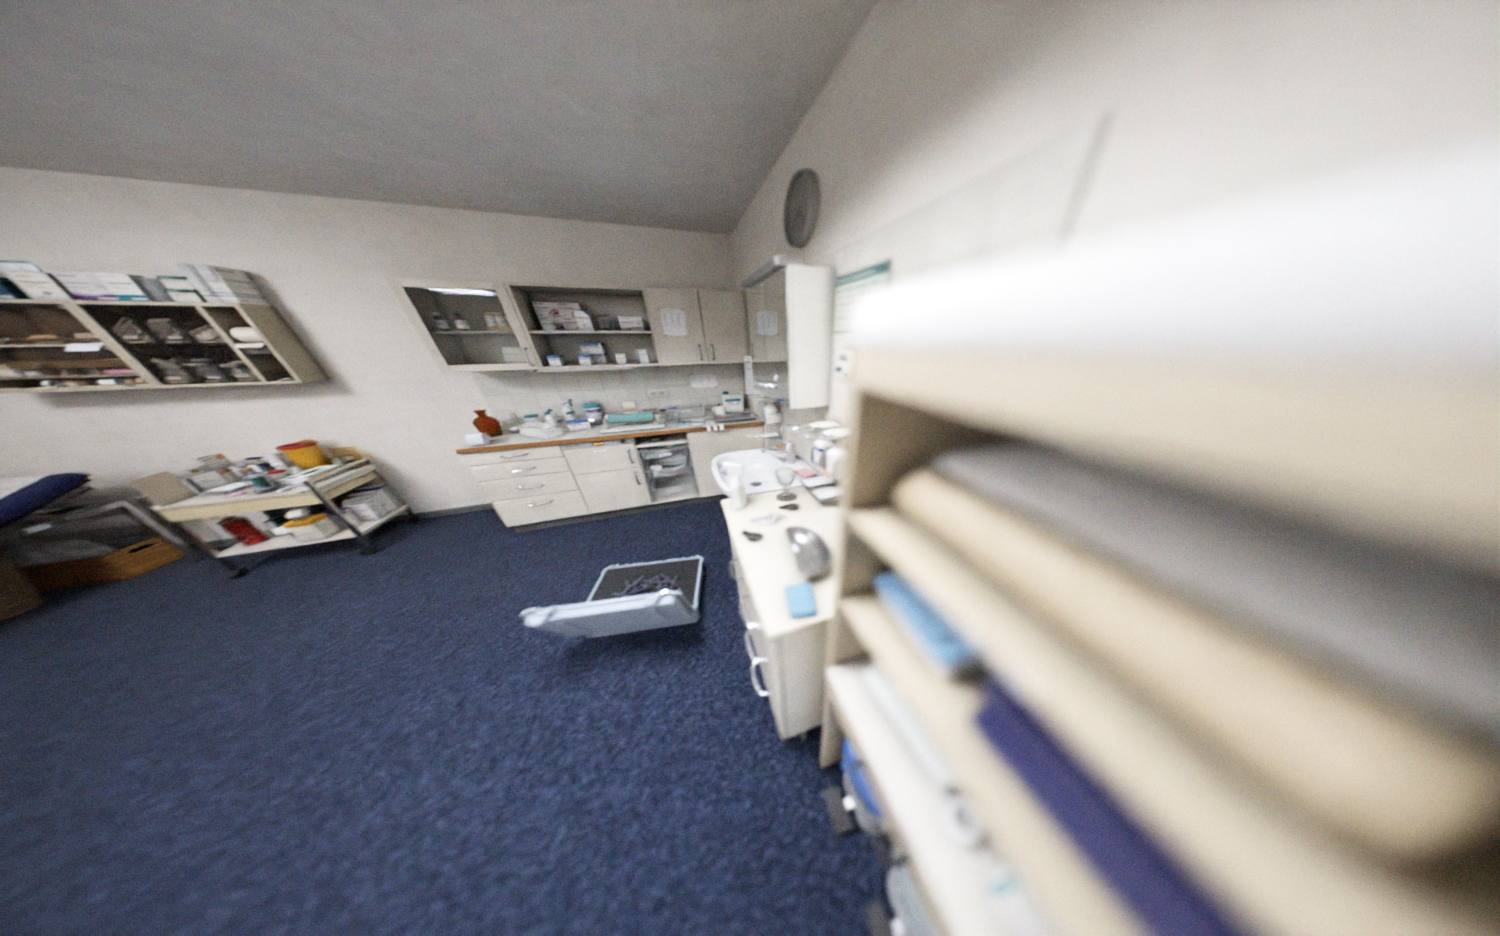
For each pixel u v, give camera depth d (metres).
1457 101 0.237
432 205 1.748
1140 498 0.250
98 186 1.422
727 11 0.722
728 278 2.408
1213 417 0.127
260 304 1.690
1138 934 0.252
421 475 2.358
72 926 0.758
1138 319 0.159
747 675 1.310
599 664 1.359
